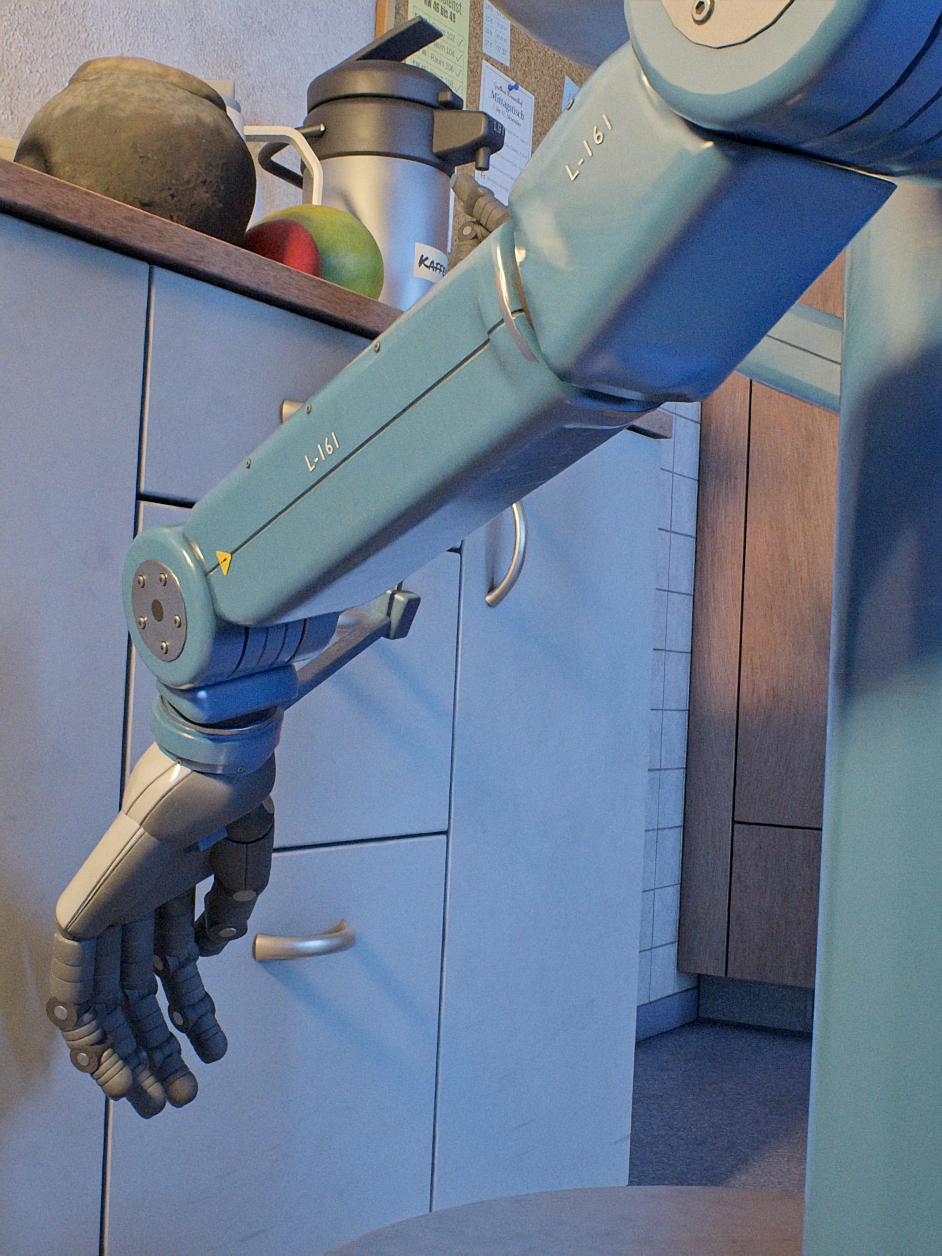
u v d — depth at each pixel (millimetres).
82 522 1025
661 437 1749
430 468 619
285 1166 1218
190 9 1792
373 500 648
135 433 1064
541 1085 1556
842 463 671
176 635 773
